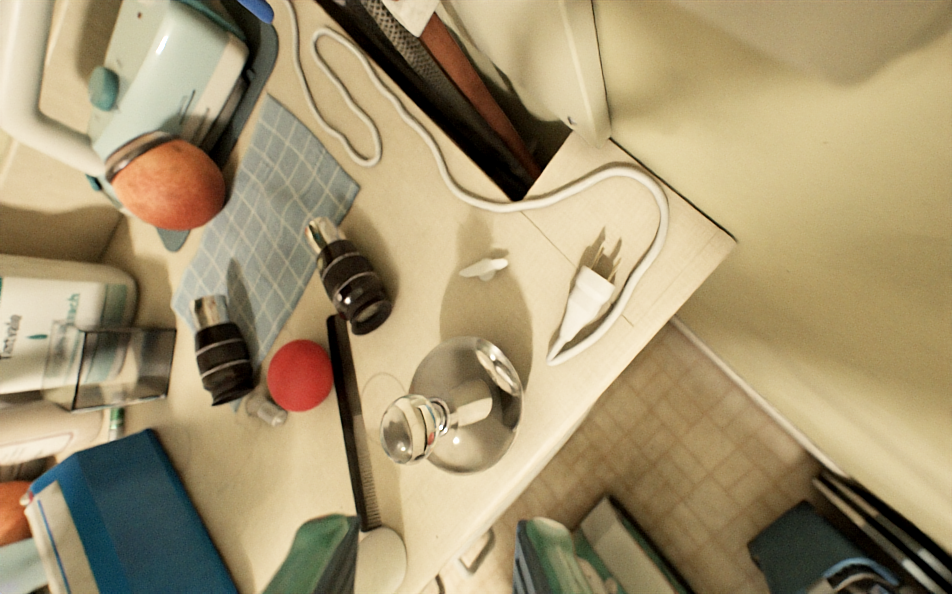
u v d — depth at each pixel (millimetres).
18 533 511
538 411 253
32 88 349
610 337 236
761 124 120
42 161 451
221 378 351
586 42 149
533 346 257
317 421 344
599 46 161
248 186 411
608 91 191
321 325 350
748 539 931
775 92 105
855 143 99
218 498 401
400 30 258
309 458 346
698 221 218
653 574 879
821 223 138
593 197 246
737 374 865
